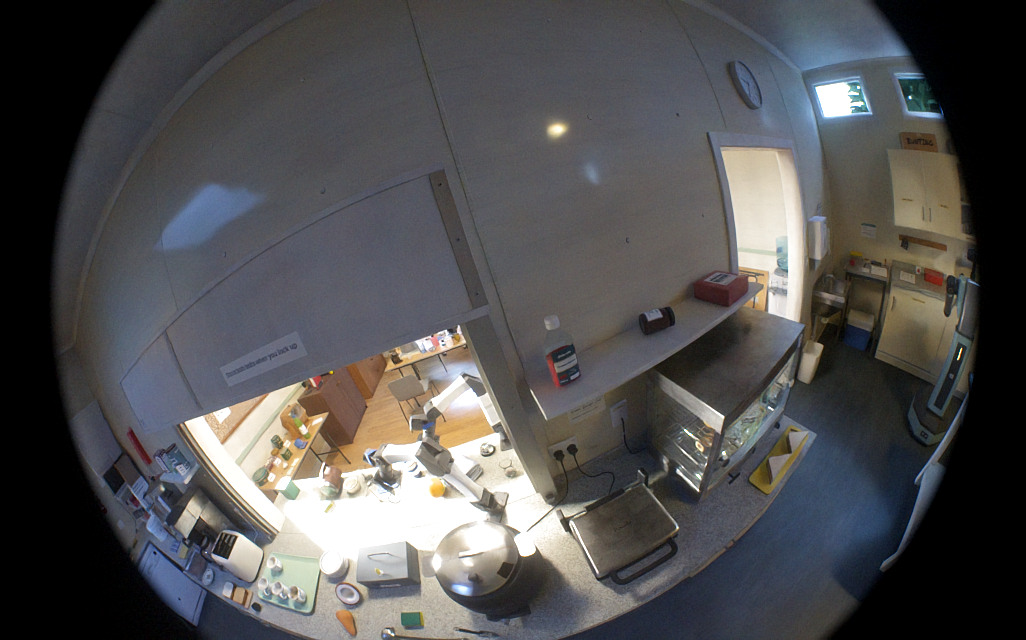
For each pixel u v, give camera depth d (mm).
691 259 848
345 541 727
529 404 805
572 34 577
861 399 763
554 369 644
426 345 3525
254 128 422
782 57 810
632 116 683
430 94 549
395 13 442
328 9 364
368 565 562
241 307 340
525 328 745
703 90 721
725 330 751
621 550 504
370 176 565
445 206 405
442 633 350
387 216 388
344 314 401
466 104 578
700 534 489
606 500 713
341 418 2789
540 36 562
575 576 524
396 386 2669
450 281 434
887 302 745
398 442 2703
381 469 826
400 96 531
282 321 371
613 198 726
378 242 393
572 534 678
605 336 816
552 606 432
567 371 648
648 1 575
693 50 670
